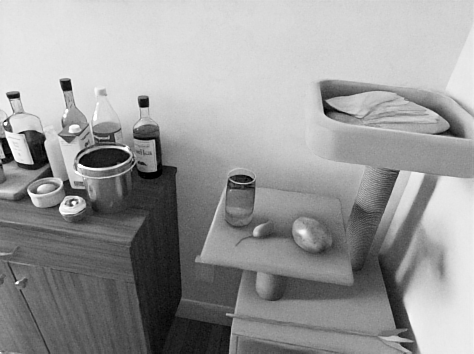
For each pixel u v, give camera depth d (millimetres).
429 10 809
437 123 691
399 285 1023
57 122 1149
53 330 1149
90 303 1025
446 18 813
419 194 973
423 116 702
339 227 813
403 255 1025
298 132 1035
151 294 1089
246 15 877
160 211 1068
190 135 1098
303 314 900
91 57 1004
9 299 1082
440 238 824
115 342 1130
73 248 894
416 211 977
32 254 936
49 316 1103
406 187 1073
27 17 967
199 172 1172
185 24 912
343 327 874
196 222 1302
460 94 823
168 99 1041
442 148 600
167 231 1176
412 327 904
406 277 983
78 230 863
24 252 936
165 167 1151
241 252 722
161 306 1227
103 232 863
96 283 964
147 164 1046
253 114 1025
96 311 1044
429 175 927
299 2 842
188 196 1238
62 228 865
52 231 866
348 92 877
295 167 1103
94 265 920
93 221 896
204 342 1549
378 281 1013
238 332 850
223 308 1564
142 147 1012
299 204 882
